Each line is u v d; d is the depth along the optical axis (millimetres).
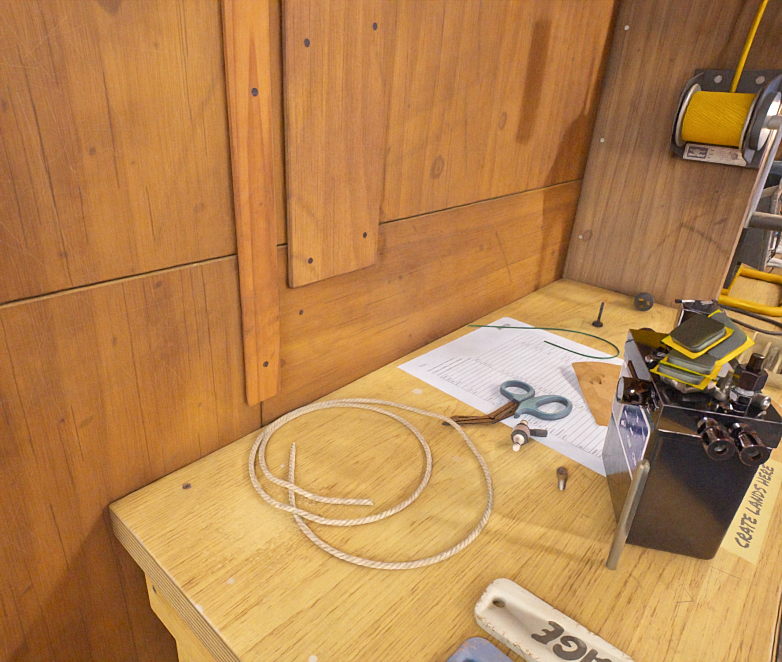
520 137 876
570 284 1169
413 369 783
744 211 948
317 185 571
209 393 564
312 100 532
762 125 816
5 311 398
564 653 396
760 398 428
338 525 502
